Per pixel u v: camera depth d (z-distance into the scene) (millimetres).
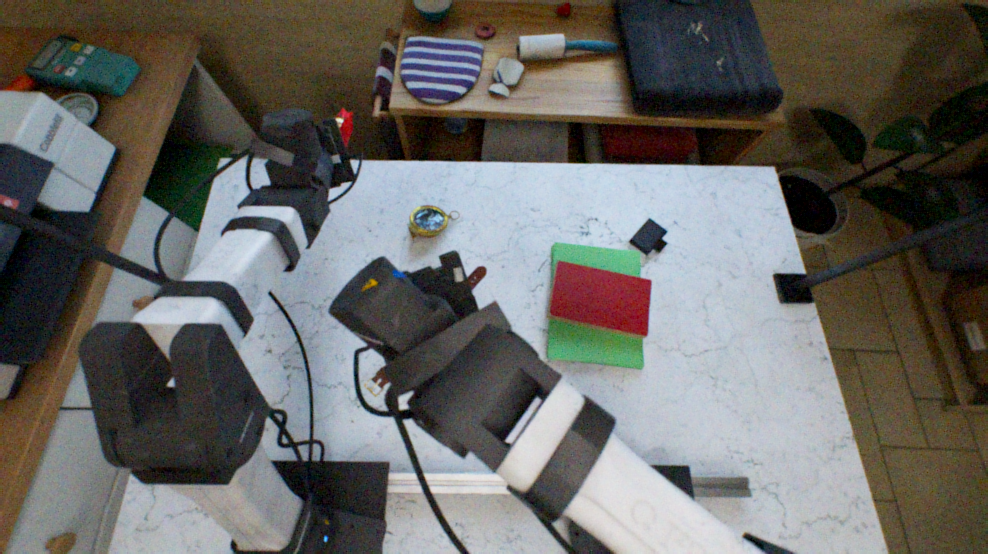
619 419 672
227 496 334
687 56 831
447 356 247
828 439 664
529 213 808
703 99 799
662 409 678
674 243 788
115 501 727
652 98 799
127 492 627
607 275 716
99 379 272
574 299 700
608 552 566
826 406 682
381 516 588
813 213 1409
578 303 697
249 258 358
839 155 1488
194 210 1020
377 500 595
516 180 835
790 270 770
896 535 1272
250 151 437
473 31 933
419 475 260
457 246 781
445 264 406
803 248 1411
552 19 949
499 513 622
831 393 690
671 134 1070
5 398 581
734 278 763
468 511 623
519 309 738
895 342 1492
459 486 608
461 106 855
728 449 657
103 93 795
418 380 245
